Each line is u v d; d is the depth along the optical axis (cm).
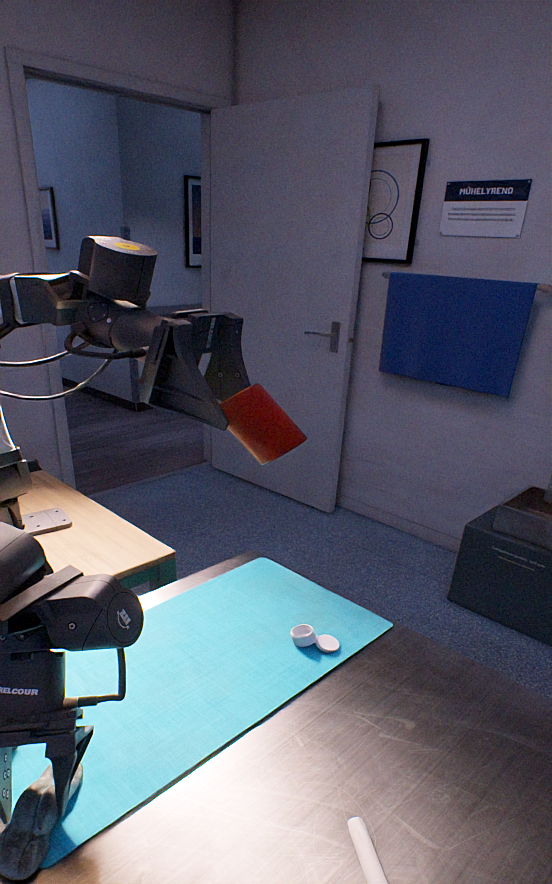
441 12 187.7
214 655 69.2
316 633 73.9
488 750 57.8
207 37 236.7
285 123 226.7
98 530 94.0
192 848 47.3
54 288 58.9
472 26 182.9
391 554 246.7
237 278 270.8
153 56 224.5
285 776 54.1
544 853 47.9
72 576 48.2
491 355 204.0
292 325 257.8
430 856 47.4
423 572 234.0
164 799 51.4
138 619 49.3
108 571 82.8
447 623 202.8
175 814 50.1
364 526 270.1
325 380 255.3
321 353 251.9
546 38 170.7
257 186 245.8
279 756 56.2
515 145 185.6
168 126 364.8
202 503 286.8
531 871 46.5
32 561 48.7
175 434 383.7
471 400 224.6
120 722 59.0
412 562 241.1
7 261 215.6
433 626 200.9
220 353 59.1
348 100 206.3
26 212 213.7
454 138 197.7
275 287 257.2
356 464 274.9
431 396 236.0
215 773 54.1
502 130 186.7
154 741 57.0
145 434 381.5
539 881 45.8
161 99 235.0
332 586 222.2
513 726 60.8
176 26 226.3
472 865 46.8
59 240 427.8
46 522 94.1
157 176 372.3
